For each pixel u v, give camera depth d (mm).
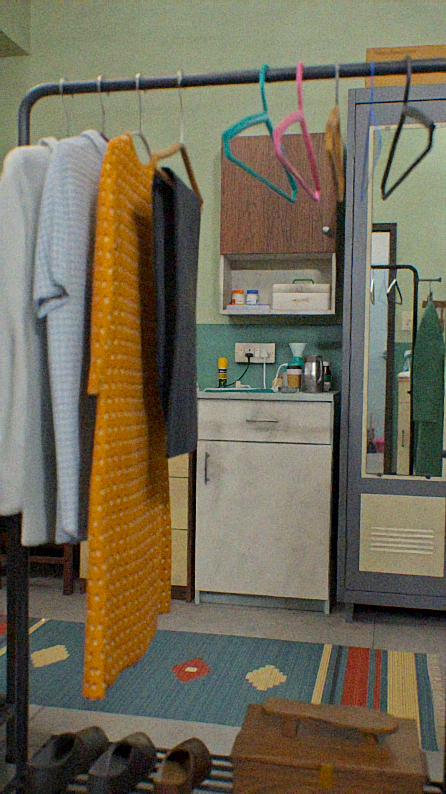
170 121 3524
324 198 3196
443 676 2456
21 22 3556
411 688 2353
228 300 3435
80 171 1350
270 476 3046
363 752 1392
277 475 3040
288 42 3398
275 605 3114
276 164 3231
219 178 3488
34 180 1383
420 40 3283
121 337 1354
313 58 3379
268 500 3052
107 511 1317
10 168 1303
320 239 3207
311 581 3030
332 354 3417
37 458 1406
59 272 1273
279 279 3444
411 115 1306
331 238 3197
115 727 2084
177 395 1387
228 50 3455
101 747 1620
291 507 3034
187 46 3493
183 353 1409
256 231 3260
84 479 1460
